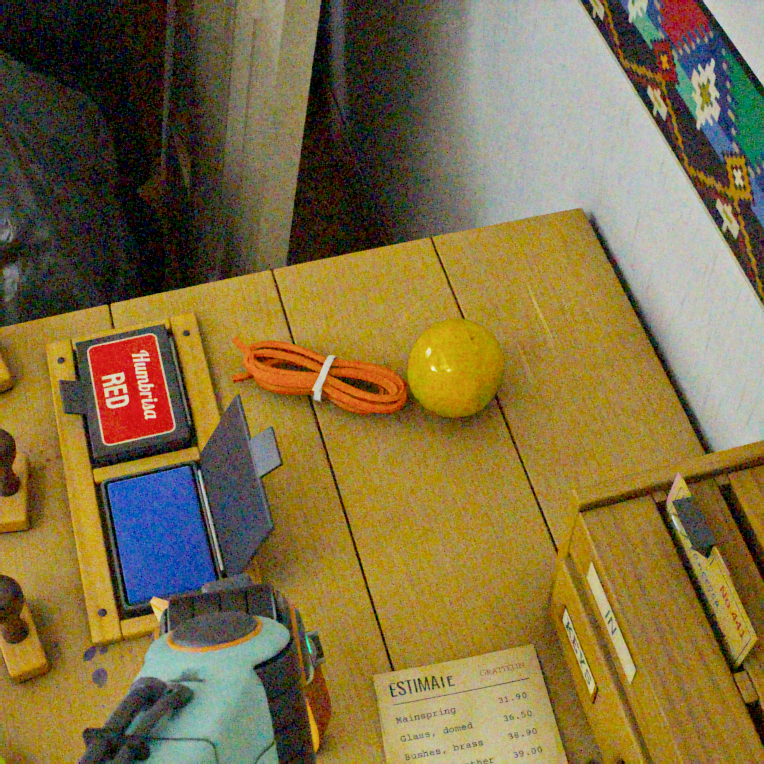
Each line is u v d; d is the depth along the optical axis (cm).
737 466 74.9
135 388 92.6
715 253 85.0
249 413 93.6
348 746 78.6
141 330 95.9
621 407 94.1
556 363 96.5
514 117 121.4
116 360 94.2
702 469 74.4
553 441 92.3
